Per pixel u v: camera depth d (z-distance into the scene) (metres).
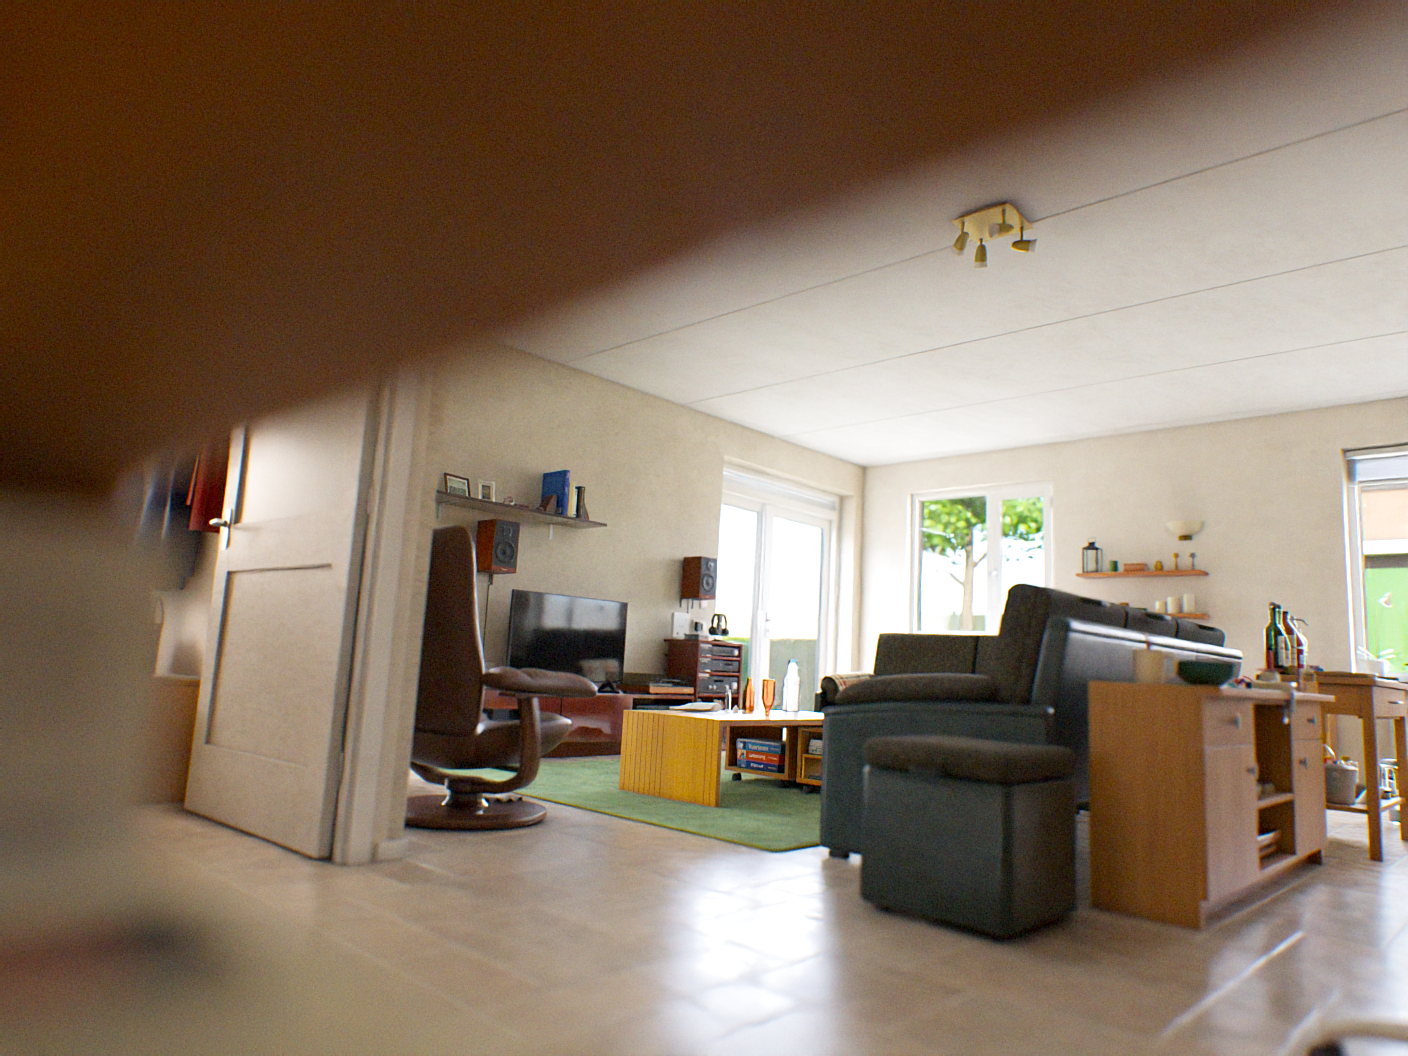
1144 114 0.130
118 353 0.266
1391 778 4.719
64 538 0.367
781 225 0.168
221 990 0.225
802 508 8.616
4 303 0.231
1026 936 2.233
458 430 5.805
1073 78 0.123
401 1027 0.209
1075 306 5.006
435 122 0.142
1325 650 6.282
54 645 0.363
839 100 0.131
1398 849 3.905
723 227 0.170
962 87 0.127
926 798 2.326
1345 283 4.556
